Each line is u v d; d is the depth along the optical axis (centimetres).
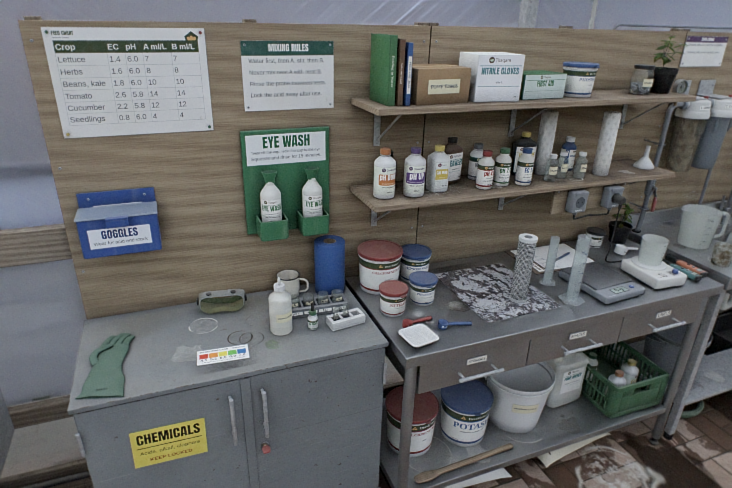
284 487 169.1
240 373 144.8
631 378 228.5
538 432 211.7
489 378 208.3
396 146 186.2
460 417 197.2
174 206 165.4
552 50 194.5
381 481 214.2
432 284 177.0
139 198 159.9
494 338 163.5
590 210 235.6
